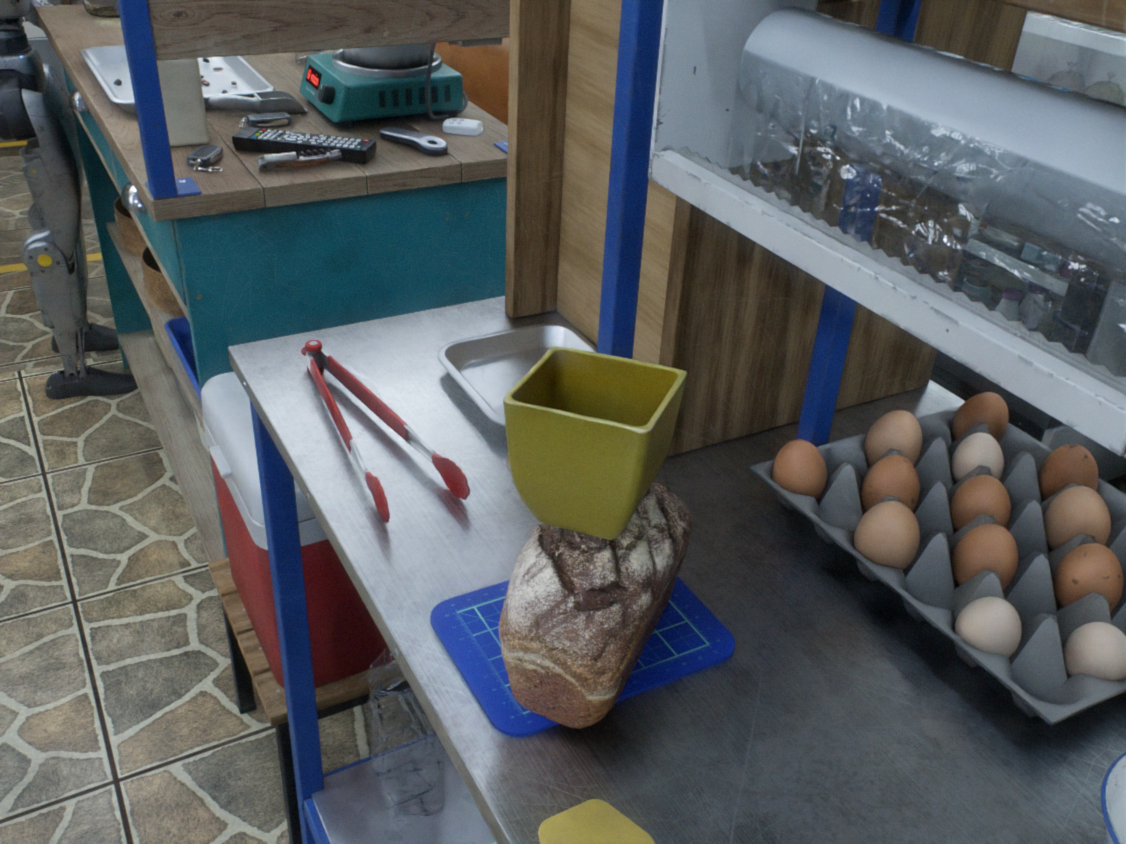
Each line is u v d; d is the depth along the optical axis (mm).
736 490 890
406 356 1058
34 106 2235
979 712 694
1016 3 402
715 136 640
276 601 1206
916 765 655
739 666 718
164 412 2368
